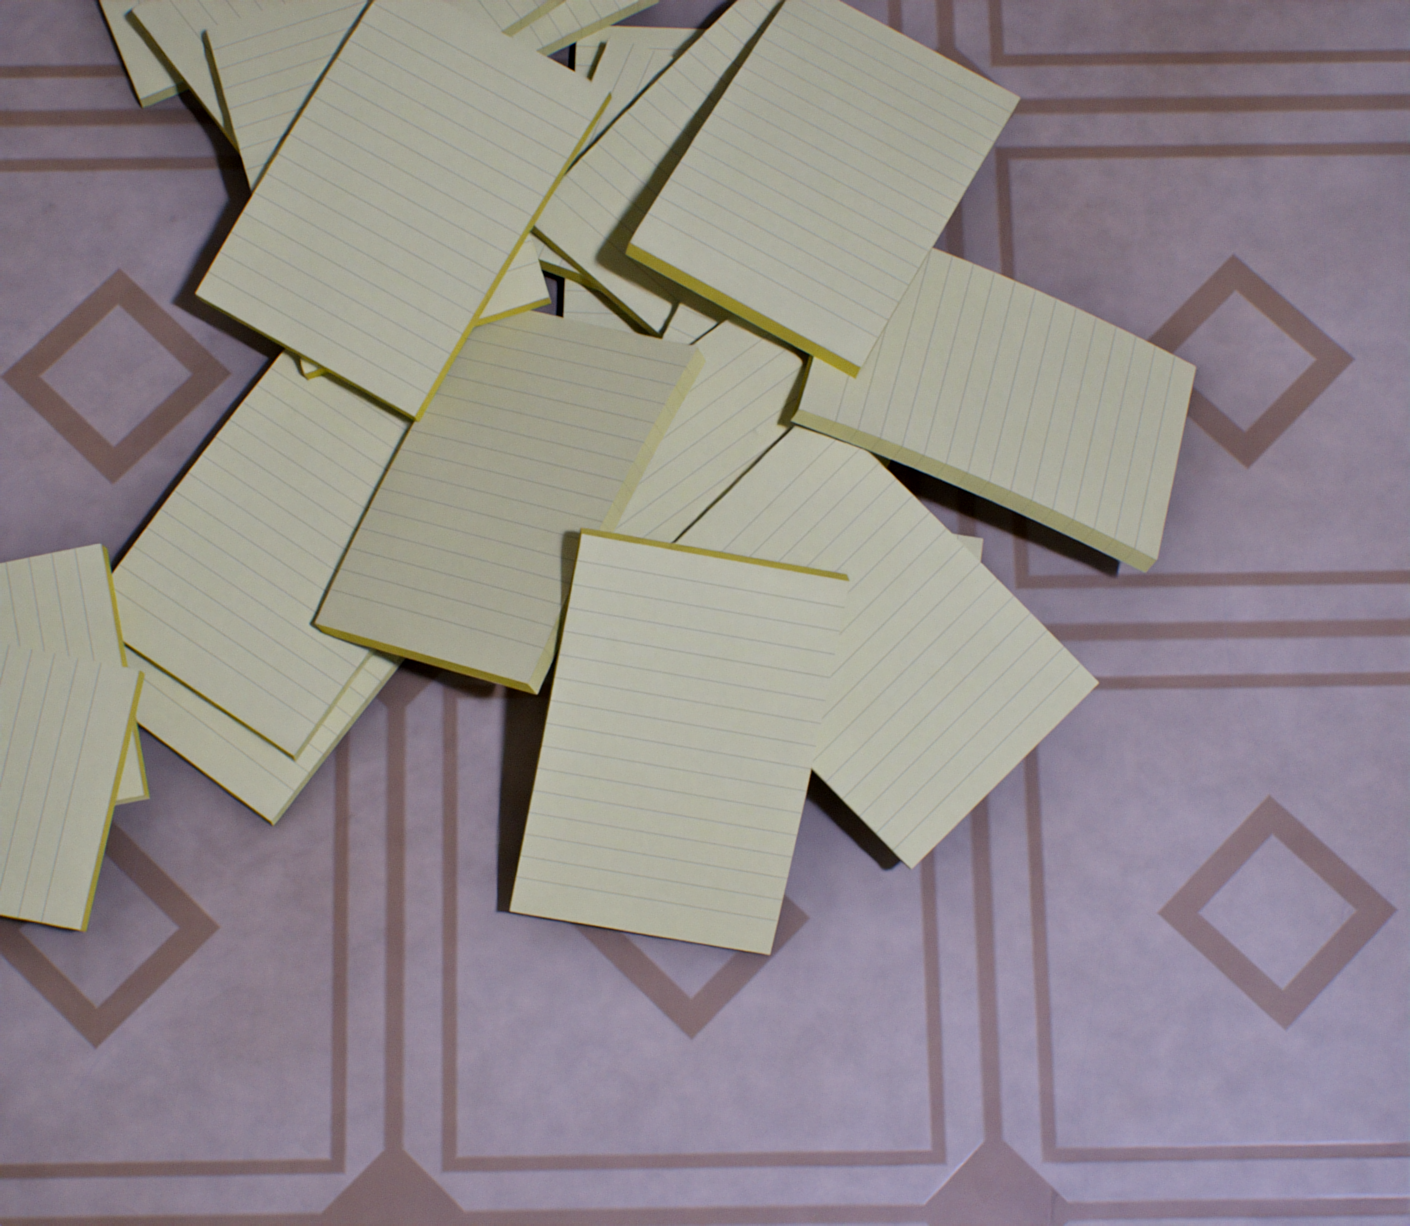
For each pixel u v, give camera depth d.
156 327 1.427
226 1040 1.344
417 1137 1.334
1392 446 1.418
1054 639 1.341
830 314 1.351
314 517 1.379
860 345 1.347
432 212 1.382
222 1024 1.346
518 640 1.316
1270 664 1.391
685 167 1.367
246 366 1.423
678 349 1.358
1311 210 1.447
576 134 1.386
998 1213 1.328
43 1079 1.339
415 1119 1.336
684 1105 1.339
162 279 1.433
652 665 1.311
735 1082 1.341
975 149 1.397
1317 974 1.355
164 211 1.442
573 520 1.331
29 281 1.433
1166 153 1.454
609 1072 1.342
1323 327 1.432
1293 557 1.404
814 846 1.368
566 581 1.319
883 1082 1.342
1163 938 1.359
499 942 1.356
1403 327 1.432
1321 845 1.370
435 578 1.344
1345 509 1.410
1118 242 1.442
